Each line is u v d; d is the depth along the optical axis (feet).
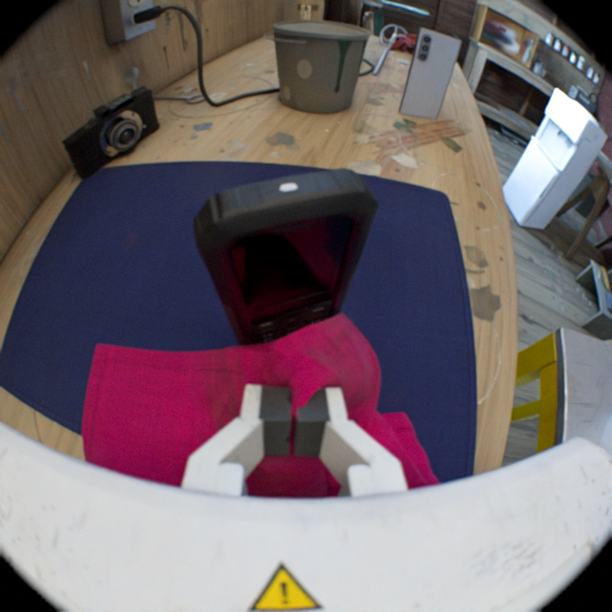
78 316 0.662
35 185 0.803
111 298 0.690
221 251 0.292
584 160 2.927
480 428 0.583
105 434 0.530
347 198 0.288
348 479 0.205
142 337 0.649
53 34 0.375
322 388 0.313
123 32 0.660
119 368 0.608
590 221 3.822
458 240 0.813
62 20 0.348
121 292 0.699
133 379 0.600
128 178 0.900
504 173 5.824
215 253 0.294
